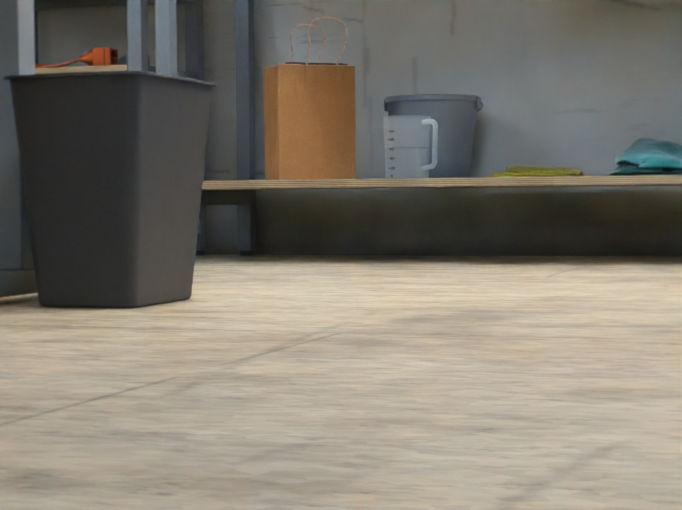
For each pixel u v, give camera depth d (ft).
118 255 7.235
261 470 2.951
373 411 3.745
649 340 5.490
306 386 4.248
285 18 13.797
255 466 2.995
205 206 13.967
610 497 2.660
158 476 2.897
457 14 13.284
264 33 13.868
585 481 2.810
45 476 2.907
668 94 12.732
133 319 6.636
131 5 12.731
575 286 8.728
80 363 4.889
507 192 13.205
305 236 13.819
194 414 3.719
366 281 9.419
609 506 2.583
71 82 7.202
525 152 13.140
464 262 11.947
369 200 13.610
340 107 12.258
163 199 7.465
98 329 6.147
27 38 7.785
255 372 4.597
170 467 2.992
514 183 11.248
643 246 12.849
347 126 12.290
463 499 2.653
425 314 6.774
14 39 7.708
